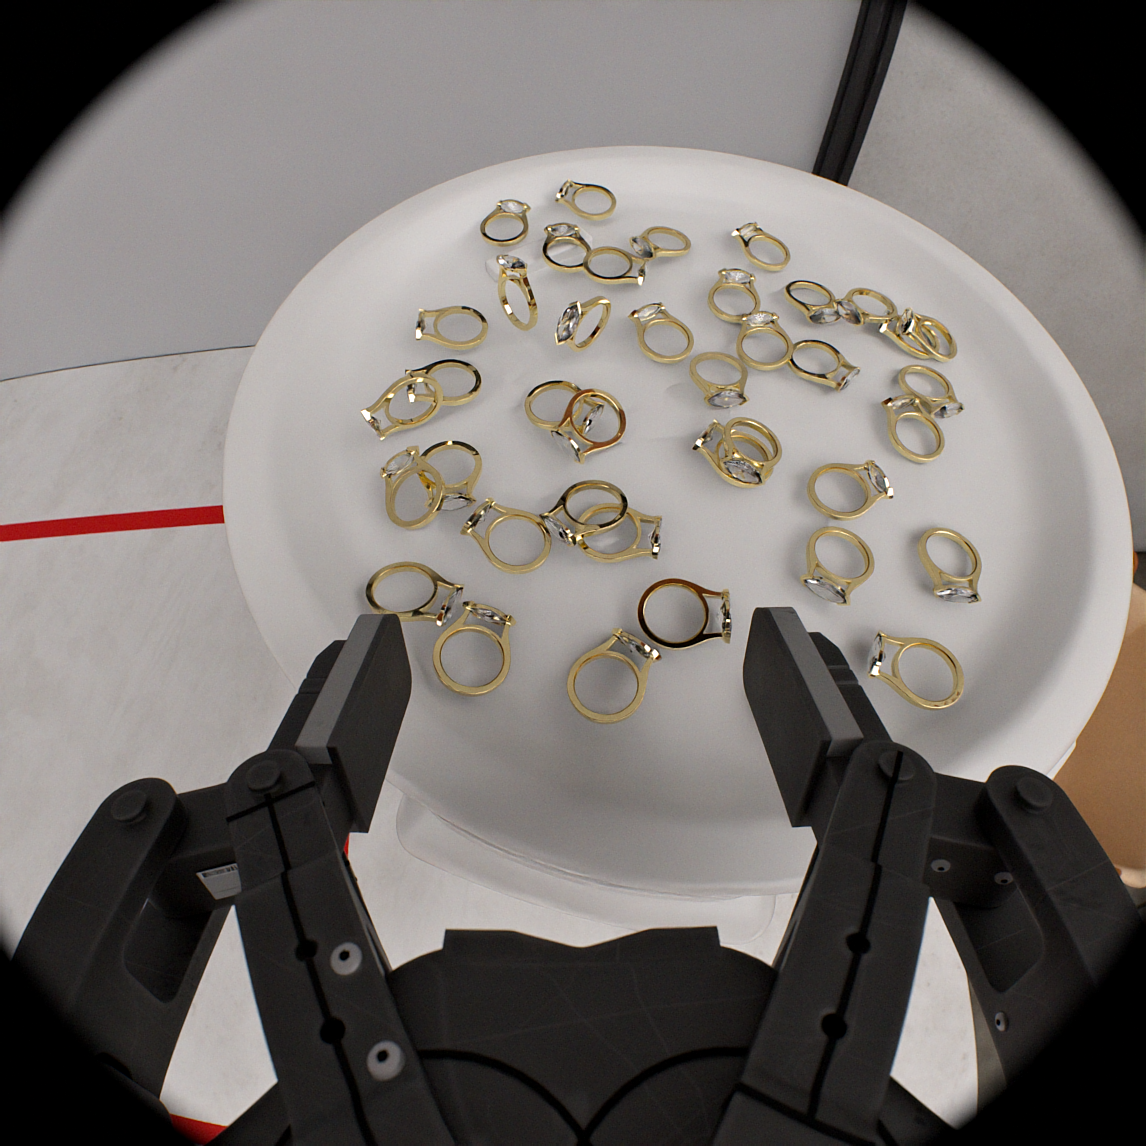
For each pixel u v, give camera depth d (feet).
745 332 0.698
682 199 0.855
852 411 0.670
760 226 0.839
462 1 1.364
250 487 0.559
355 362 0.699
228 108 1.540
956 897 0.258
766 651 0.362
